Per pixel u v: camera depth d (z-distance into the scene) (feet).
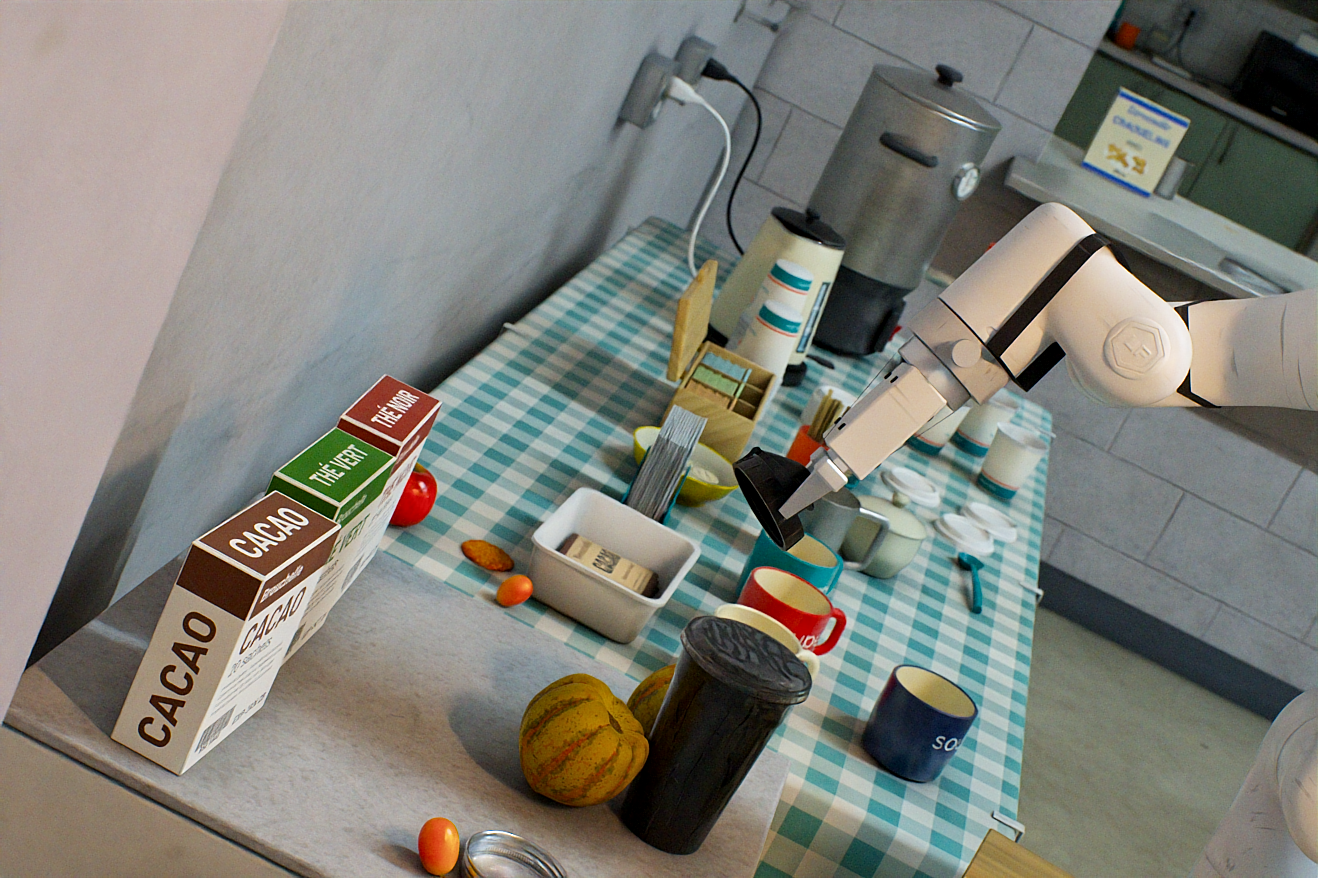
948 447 10.796
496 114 8.110
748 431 8.820
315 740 5.051
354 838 4.755
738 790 5.742
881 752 7.058
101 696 4.831
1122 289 4.770
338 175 6.394
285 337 6.725
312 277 6.683
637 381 9.601
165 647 4.614
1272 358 5.000
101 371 2.743
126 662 5.003
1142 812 14.385
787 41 16.549
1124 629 17.210
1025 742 14.595
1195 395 4.940
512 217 9.483
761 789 5.805
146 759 4.685
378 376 8.383
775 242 10.323
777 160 16.790
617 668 6.889
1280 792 5.041
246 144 5.423
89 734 4.678
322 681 5.311
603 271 10.964
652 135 12.537
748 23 14.377
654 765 5.239
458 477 7.733
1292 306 4.955
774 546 7.676
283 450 7.452
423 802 5.010
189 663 4.610
